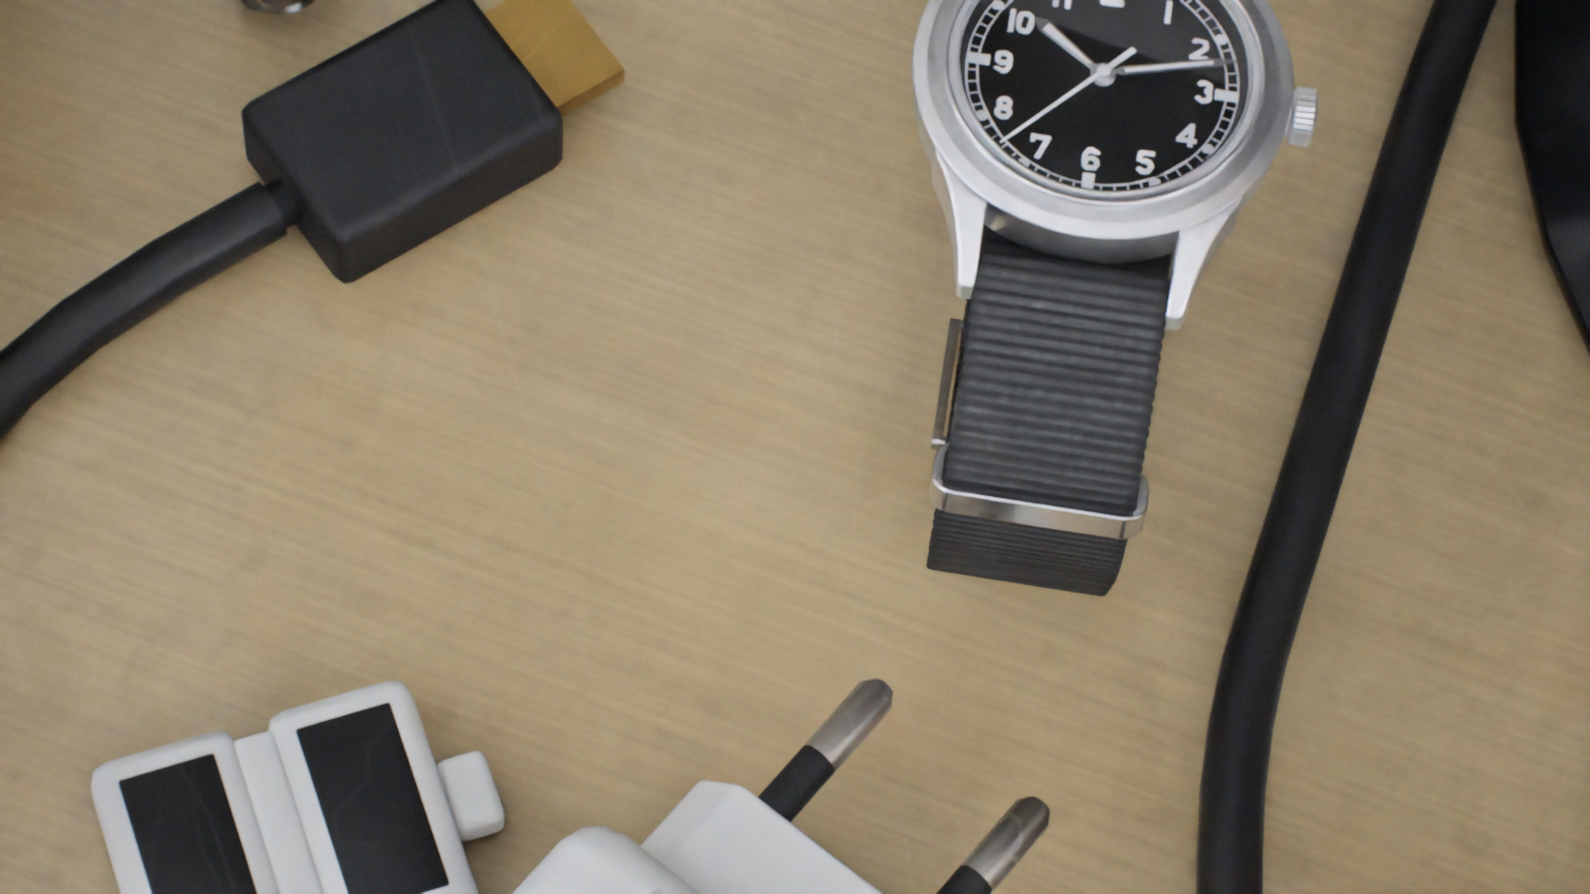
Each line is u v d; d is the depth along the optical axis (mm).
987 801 450
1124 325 423
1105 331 423
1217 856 443
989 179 423
